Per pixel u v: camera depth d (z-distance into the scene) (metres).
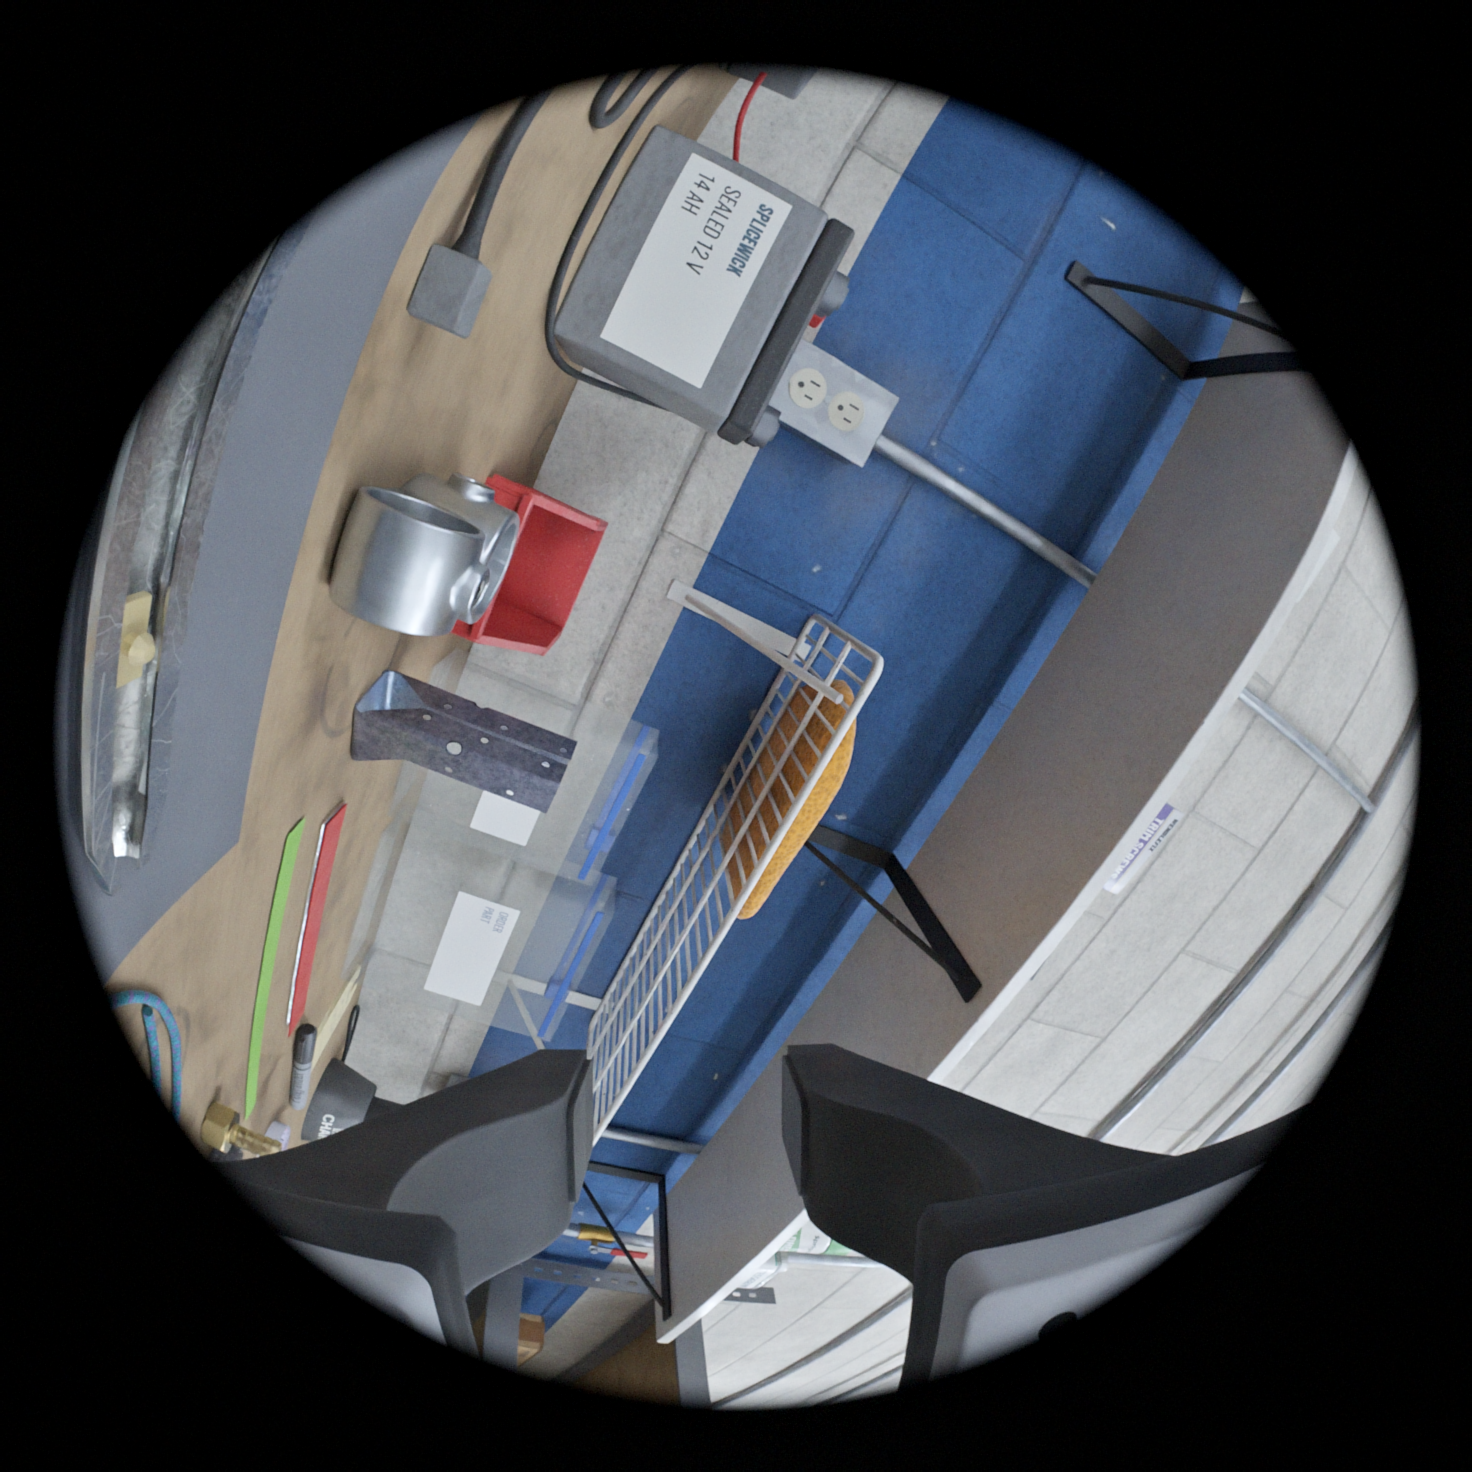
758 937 0.762
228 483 0.134
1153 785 0.448
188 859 0.184
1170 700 0.462
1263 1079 1.132
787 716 0.568
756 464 0.552
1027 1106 0.993
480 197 0.171
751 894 0.528
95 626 0.094
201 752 0.171
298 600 0.206
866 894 0.612
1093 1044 0.950
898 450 0.542
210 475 0.112
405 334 0.191
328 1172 0.054
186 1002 0.218
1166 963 0.897
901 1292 1.255
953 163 0.465
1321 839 0.852
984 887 0.577
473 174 0.169
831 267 0.348
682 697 0.629
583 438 0.526
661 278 0.340
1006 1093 0.966
